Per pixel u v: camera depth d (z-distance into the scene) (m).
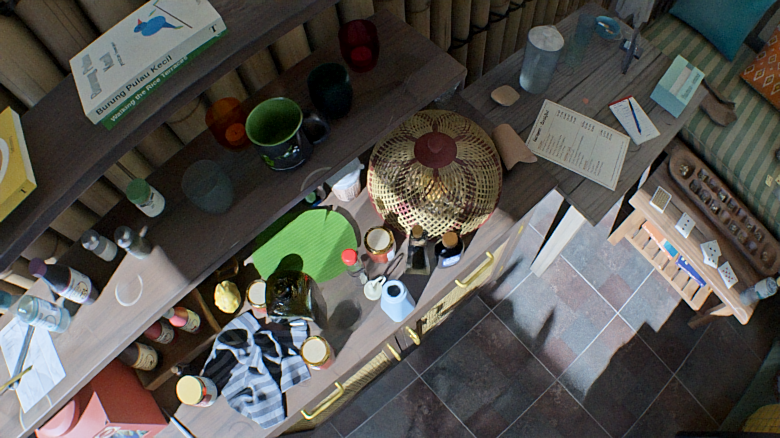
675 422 1.611
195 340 1.014
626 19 1.632
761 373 1.603
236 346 0.980
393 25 0.853
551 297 1.870
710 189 1.543
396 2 0.932
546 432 1.658
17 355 0.632
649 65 1.416
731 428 1.529
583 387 1.715
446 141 1.020
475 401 1.728
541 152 1.292
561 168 1.272
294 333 1.008
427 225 1.022
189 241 0.701
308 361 0.916
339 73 0.812
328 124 0.701
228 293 0.992
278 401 0.947
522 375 1.755
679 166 1.588
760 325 1.725
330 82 0.805
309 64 0.826
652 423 1.623
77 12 0.489
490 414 1.704
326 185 1.155
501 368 1.772
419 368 1.793
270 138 0.754
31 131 0.468
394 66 0.810
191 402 0.875
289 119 0.736
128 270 0.687
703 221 1.514
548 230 1.985
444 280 1.045
